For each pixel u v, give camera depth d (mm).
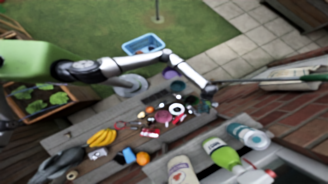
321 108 430
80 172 677
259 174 229
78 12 1802
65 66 327
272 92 754
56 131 1296
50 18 1773
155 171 394
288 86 609
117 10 1823
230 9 1868
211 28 1802
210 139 401
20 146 960
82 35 1737
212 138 403
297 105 511
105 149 669
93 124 724
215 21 1825
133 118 736
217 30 1798
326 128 347
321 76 386
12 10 1785
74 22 1771
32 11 1789
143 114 726
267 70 1665
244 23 1829
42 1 1823
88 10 1812
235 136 367
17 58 292
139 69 1664
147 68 1669
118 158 670
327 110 409
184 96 752
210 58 1715
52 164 546
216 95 1393
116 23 1783
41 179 487
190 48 1737
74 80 357
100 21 1783
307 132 363
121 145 707
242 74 1682
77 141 706
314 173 303
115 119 732
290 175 905
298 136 365
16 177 808
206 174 448
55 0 1831
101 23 1778
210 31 1792
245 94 956
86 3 1833
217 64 1701
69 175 633
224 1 1892
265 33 1806
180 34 1773
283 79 500
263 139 329
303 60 1270
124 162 668
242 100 862
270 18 1854
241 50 1748
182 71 481
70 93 1121
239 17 1845
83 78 343
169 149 669
